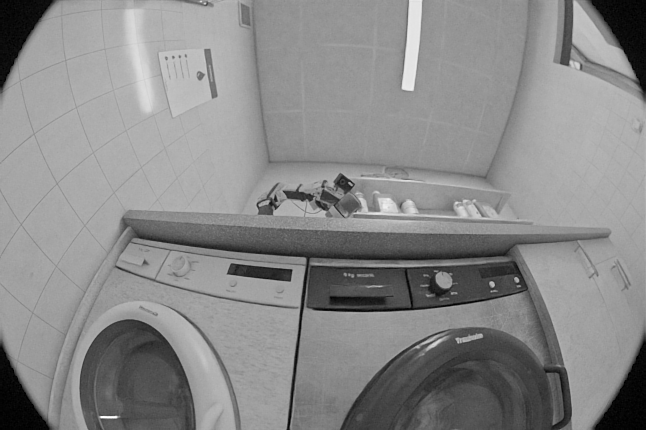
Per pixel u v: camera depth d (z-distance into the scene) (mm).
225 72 953
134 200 503
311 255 476
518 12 575
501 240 407
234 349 289
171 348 243
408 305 350
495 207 1372
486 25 829
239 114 1254
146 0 241
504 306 315
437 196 1362
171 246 455
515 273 368
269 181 1774
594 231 357
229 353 282
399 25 1055
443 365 228
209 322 321
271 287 385
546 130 921
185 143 756
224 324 322
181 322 281
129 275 373
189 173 817
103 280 339
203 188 948
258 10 1013
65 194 230
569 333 180
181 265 388
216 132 1006
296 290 381
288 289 382
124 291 336
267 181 1775
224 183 1172
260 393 235
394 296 366
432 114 1558
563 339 179
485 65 1104
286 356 287
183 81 633
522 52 857
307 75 1435
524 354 191
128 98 387
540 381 137
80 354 149
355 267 428
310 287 386
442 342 253
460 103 1426
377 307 352
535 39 634
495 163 1722
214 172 1043
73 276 245
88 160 296
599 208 471
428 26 1008
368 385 251
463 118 1520
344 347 300
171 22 416
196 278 388
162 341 256
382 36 1146
